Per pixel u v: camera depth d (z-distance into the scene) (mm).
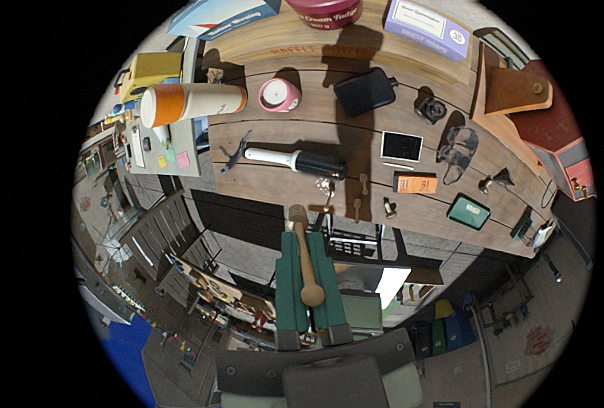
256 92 291
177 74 181
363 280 651
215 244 2070
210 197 1490
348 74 254
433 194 403
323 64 242
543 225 320
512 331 960
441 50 112
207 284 1254
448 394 1353
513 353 687
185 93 126
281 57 219
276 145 385
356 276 638
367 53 181
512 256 1350
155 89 66
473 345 1654
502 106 142
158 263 1150
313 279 81
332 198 466
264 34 133
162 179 1422
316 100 303
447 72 145
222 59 158
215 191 1425
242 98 280
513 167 268
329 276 91
